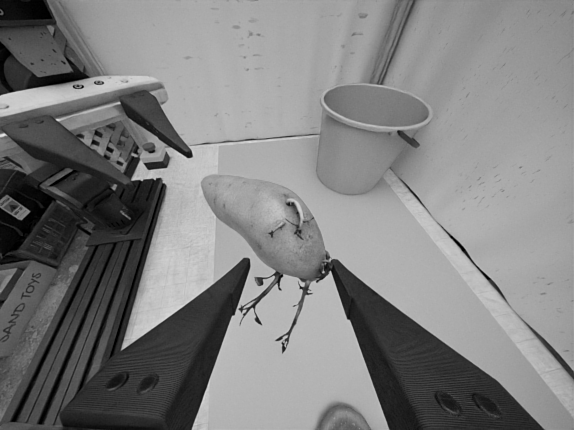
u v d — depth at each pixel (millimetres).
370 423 293
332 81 679
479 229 450
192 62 570
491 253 427
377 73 655
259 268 447
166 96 193
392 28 568
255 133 793
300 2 512
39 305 1148
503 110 378
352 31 579
